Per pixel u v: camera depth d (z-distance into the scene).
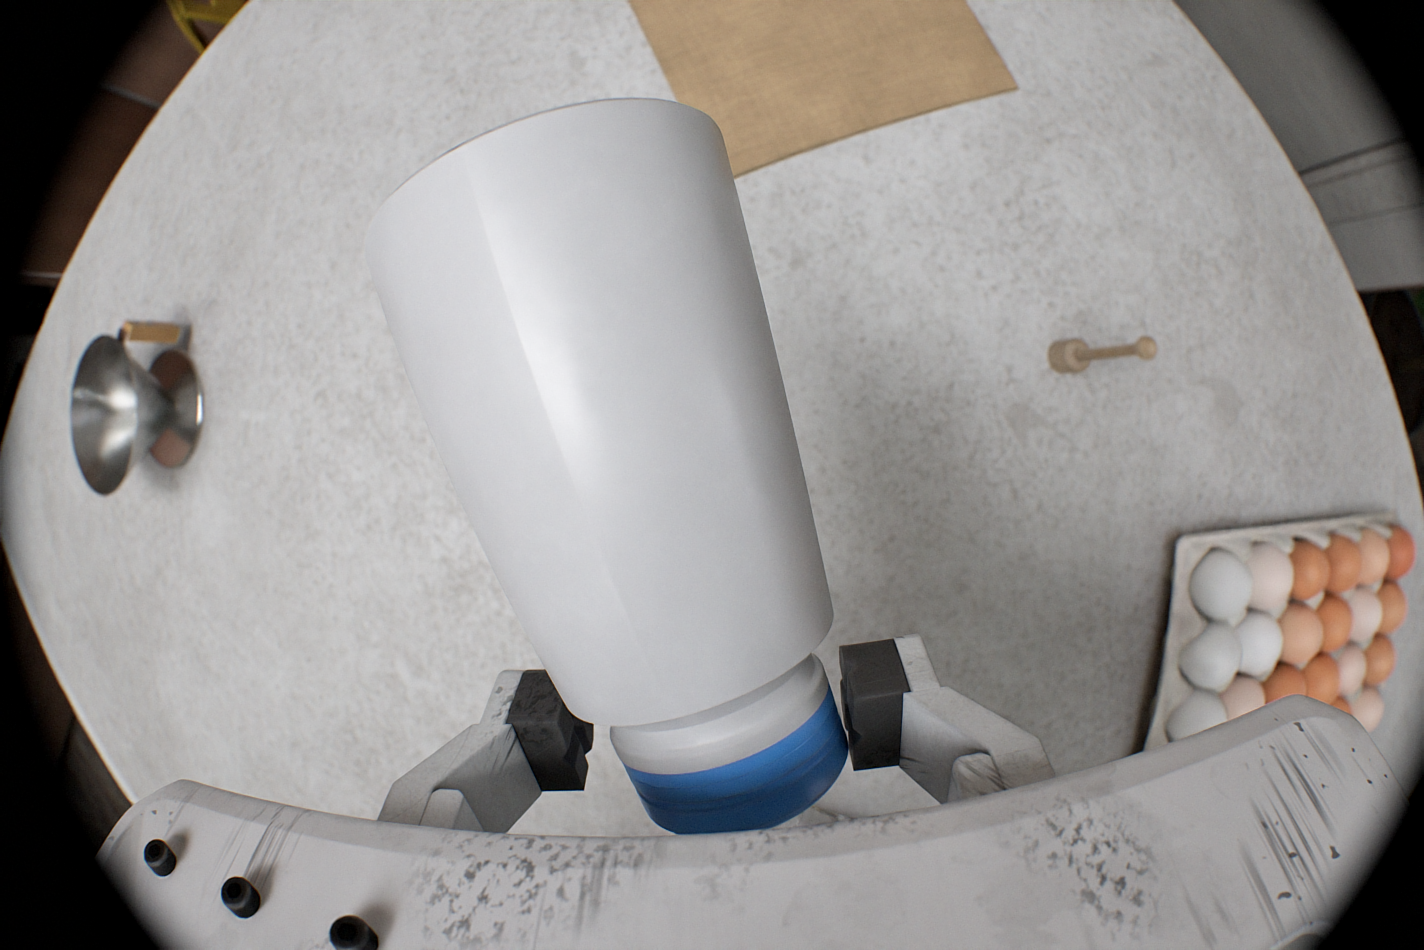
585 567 0.086
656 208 0.083
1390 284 0.578
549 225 0.078
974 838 0.067
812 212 0.384
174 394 0.402
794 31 0.366
